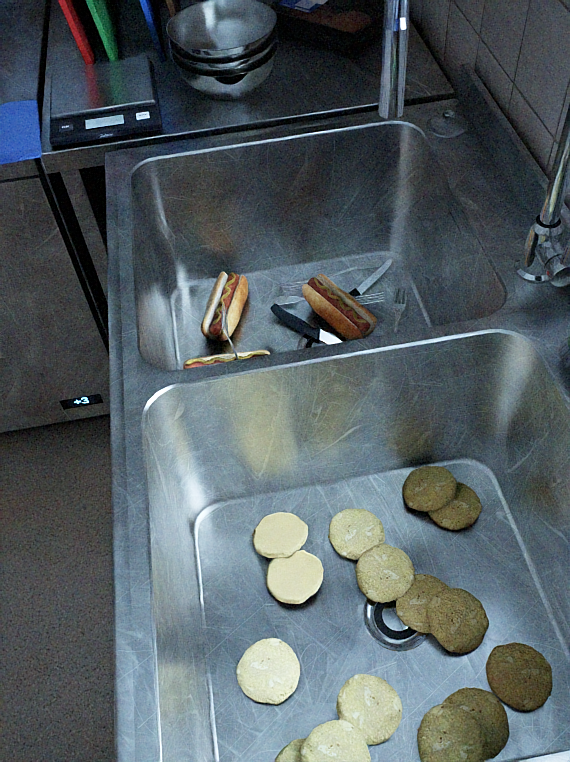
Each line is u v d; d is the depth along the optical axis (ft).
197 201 4.127
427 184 3.910
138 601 2.308
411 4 4.839
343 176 4.169
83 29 4.431
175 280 4.474
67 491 6.042
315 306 4.174
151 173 3.939
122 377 2.910
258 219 4.287
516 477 3.268
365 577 3.184
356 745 2.743
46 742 4.819
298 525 3.354
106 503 5.945
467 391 3.220
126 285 3.257
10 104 4.240
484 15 3.711
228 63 3.852
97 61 4.598
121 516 2.501
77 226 4.888
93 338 5.103
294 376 2.952
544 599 3.131
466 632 3.007
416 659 3.008
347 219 4.396
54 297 4.759
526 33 3.290
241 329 4.270
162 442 2.989
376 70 4.316
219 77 3.928
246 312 4.357
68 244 4.546
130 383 2.888
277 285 4.490
